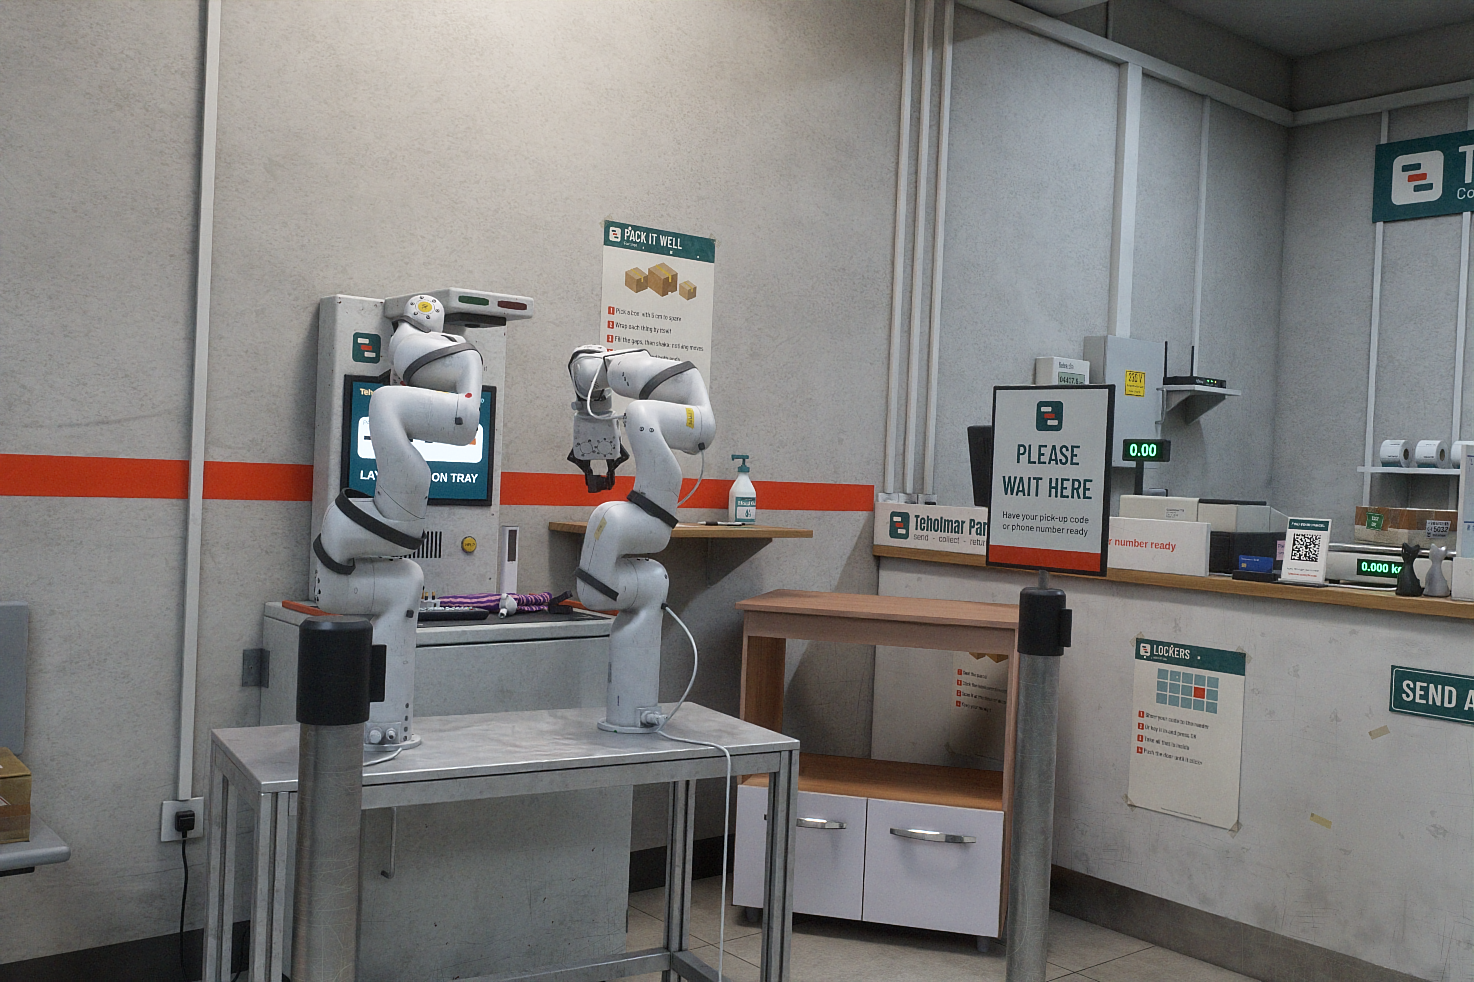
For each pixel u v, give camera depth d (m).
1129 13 4.833
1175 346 5.094
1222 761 3.228
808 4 3.866
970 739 3.828
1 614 2.574
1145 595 3.404
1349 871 2.989
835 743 4.044
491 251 3.254
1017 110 4.464
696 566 3.685
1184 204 5.096
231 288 2.866
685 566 3.661
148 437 2.772
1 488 2.604
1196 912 3.272
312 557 2.976
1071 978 3.105
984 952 3.251
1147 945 3.350
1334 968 3.008
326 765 1.351
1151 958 3.259
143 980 2.805
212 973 2.319
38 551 2.649
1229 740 3.216
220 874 2.327
